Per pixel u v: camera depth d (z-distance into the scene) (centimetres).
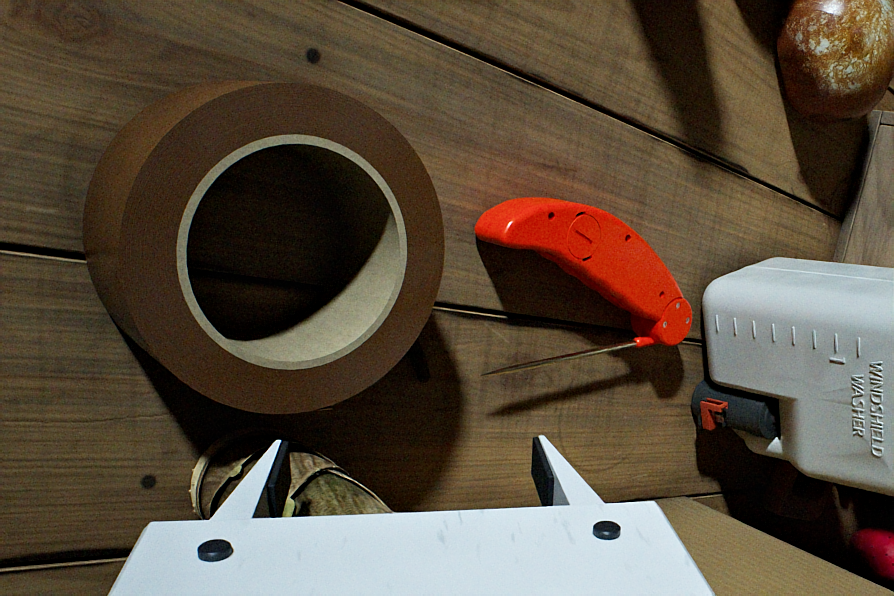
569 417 45.8
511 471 43.5
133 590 12.5
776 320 47.4
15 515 24.9
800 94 51.6
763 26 49.1
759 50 49.5
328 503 26.0
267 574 13.7
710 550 46.6
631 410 50.0
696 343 53.3
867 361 44.3
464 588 14.3
